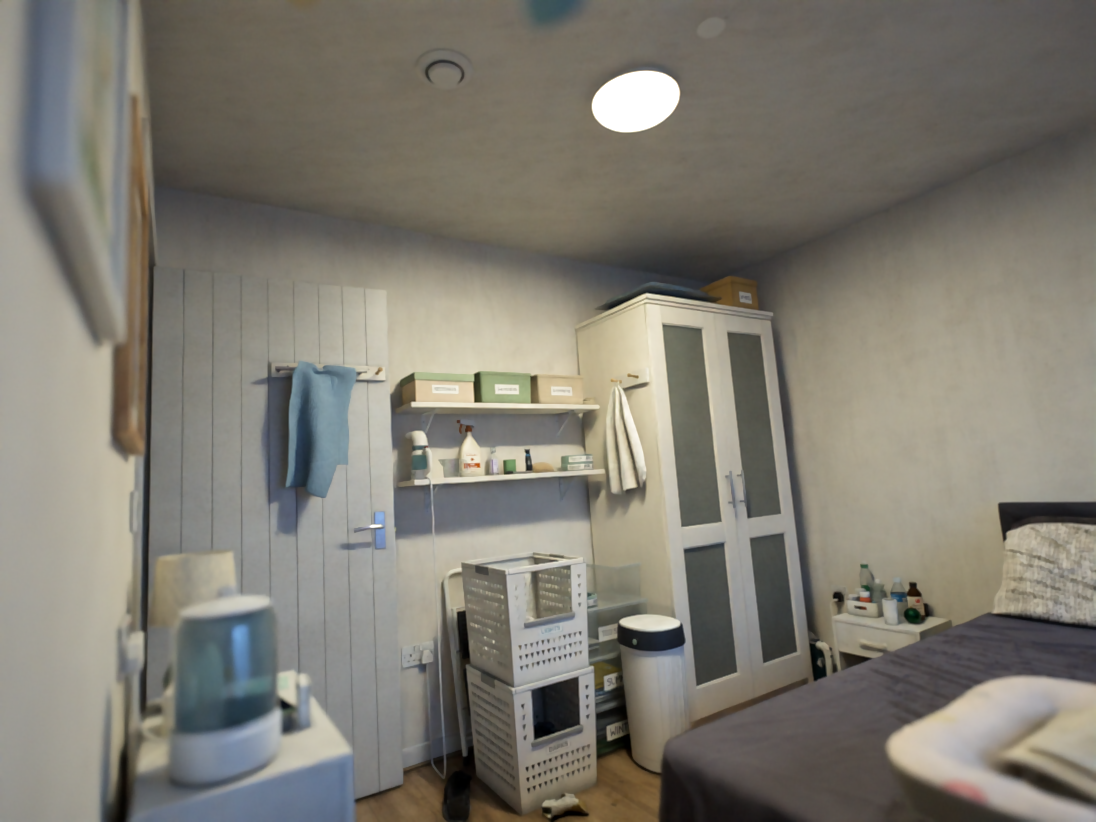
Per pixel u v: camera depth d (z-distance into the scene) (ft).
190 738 2.797
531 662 7.090
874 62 6.105
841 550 10.306
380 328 8.339
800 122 7.082
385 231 9.057
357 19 5.101
